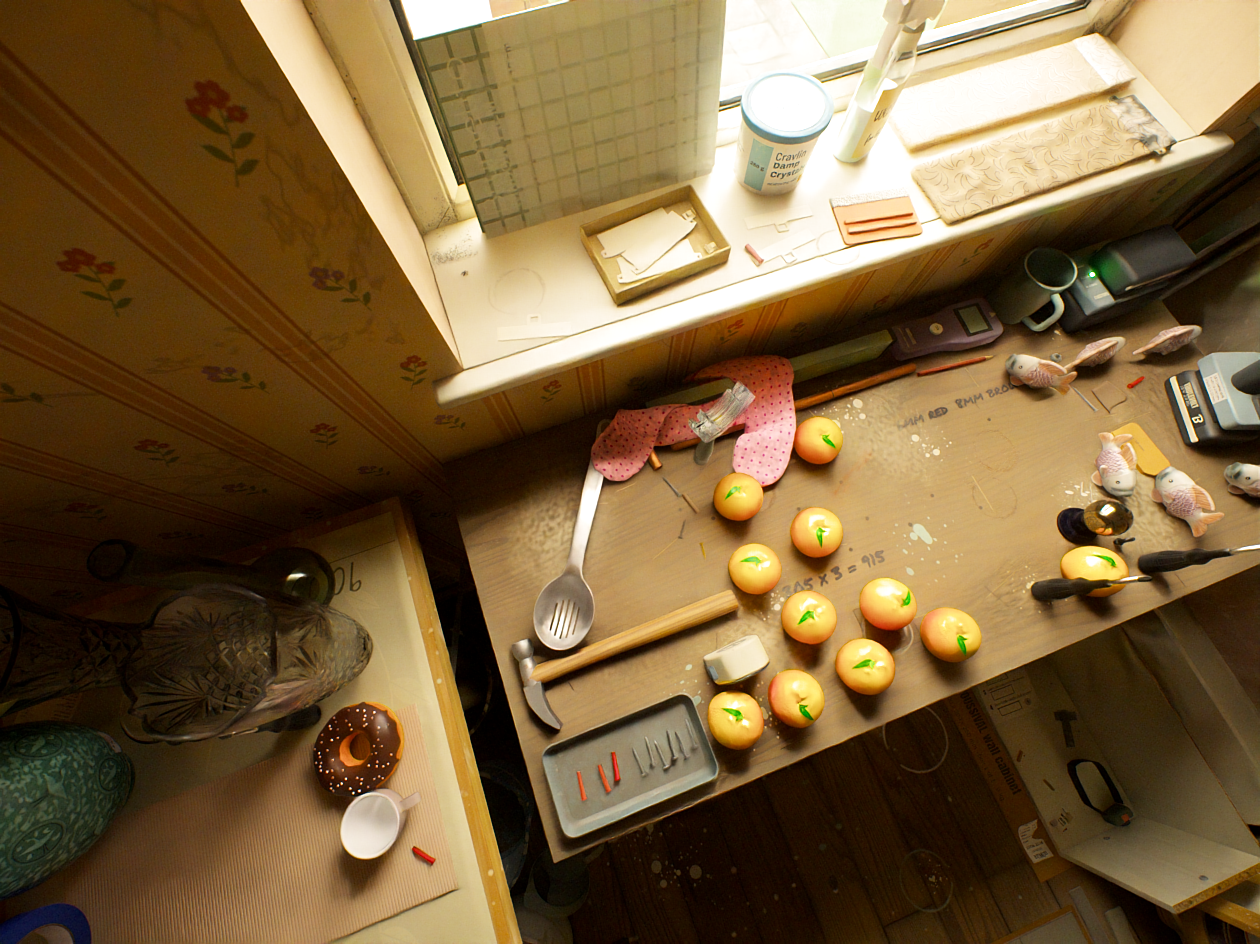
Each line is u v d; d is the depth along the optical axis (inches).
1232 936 43.16
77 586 28.10
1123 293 29.71
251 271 14.47
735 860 50.80
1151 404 30.56
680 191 24.26
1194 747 43.47
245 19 9.66
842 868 50.61
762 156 23.11
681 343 27.08
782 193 24.99
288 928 22.99
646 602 27.25
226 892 23.38
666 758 24.97
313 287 15.69
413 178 21.94
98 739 22.63
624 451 29.39
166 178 11.61
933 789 52.58
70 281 12.95
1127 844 48.07
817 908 49.66
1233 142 26.12
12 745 20.18
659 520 28.54
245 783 24.66
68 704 25.77
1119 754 50.91
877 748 53.71
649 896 49.94
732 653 24.01
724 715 23.65
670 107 22.42
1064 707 54.14
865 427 30.15
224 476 23.37
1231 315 37.33
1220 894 45.17
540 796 24.62
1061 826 50.80
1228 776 46.37
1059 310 29.02
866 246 24.22
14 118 9.78
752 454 28.66
